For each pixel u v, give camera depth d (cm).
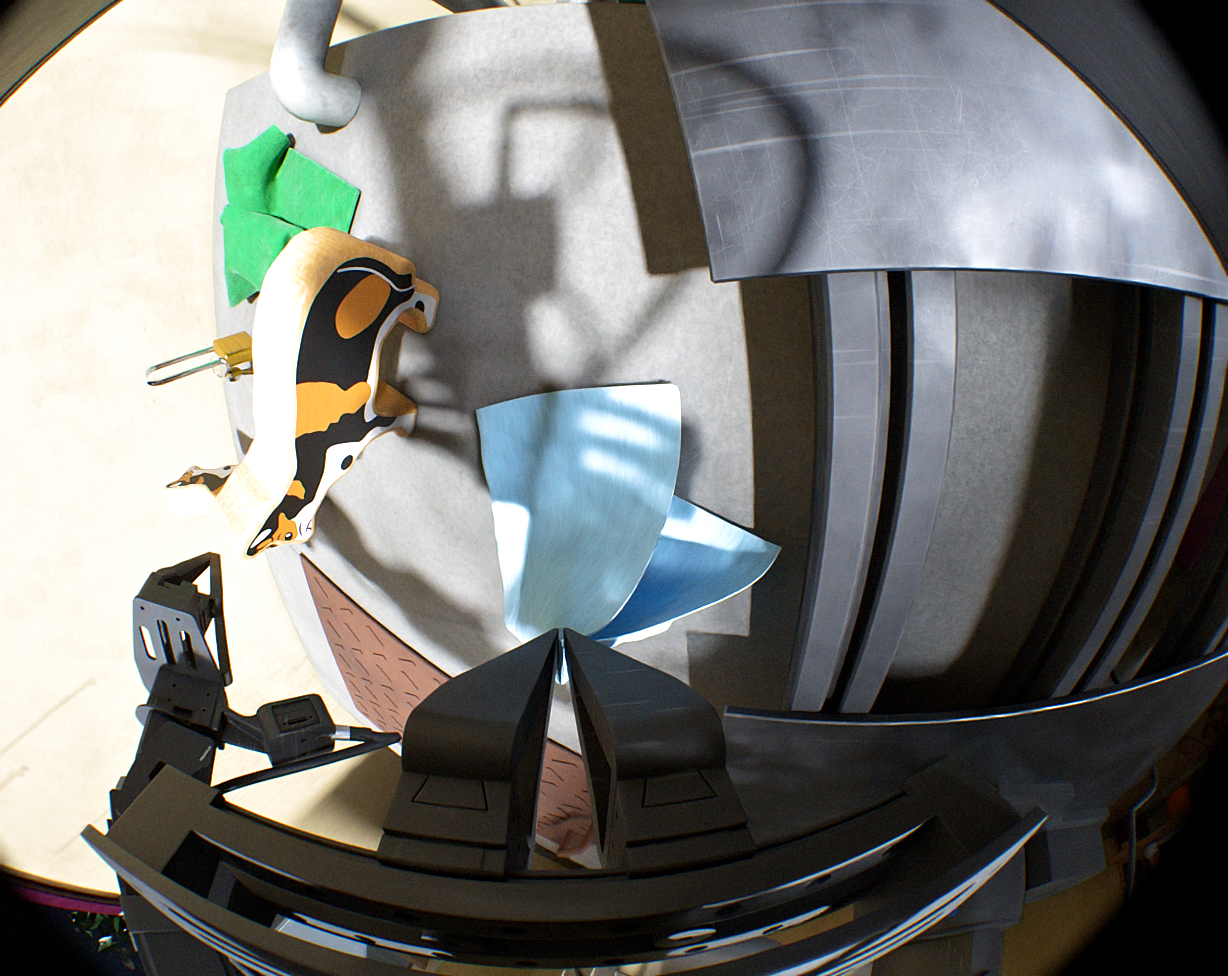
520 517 21.3
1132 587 5.4
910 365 8.6
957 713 10.6
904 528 10.0
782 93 6.9
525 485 20.4
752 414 15.0
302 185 19.9
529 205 15.5
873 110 6.1
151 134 17.5
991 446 10.7
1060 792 7.0
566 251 15.6
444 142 15.7
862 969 23.5
